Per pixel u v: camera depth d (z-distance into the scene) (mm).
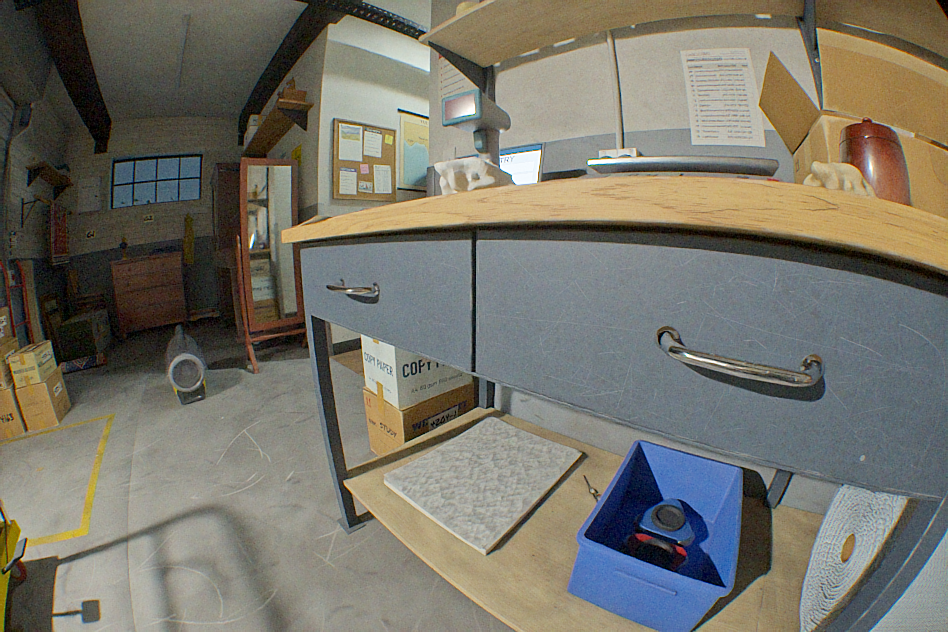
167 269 3311
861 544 202
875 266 105
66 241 2090
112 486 806
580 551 496
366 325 550
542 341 316
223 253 2354
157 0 1021
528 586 555
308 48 2201
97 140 2272
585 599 500
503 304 342
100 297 2748
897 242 76
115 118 2370
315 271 677
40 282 1668
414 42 2516
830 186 136
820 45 167
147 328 3470
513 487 846
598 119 857
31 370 874
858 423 121
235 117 3806
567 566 596
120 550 556
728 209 158
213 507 897
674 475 700
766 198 139
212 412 1560
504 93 1060
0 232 780
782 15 354
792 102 300
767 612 327
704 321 209
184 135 3316
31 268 1303
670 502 659
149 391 1699
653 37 655
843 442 130
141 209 3124
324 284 651
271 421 1543
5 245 914
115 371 1947
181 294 3464
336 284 571
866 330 116
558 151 976
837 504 353
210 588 584
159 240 3426
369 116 2413
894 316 96
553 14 676
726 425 203
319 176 2238
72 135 1952
